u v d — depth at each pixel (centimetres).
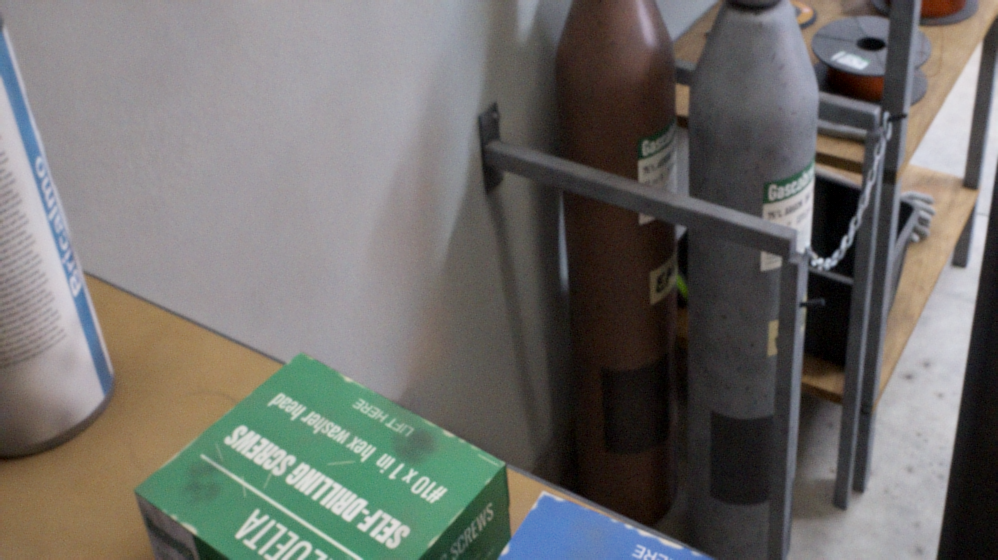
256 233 117.9
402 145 136.5
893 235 167.3
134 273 104.9
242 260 116.9
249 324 119.9
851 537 183.7
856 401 176.6
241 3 109.3
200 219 110.6
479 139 151.1
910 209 194.4
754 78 136.2
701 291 153.6
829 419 205.2
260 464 41.1
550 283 177.7
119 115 99.7
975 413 34.1
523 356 175.0
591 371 171.6
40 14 90.9
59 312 48.0
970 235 234.5
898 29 150.9
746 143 138.6
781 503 150.6
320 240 127.0
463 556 39.6
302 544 38.0
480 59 147.2
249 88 112.6
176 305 110.3
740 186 141.7
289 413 43.1
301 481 40.3
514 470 47.5
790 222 145.5
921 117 172.2
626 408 172.8
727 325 152.8
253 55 112.1
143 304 57.7
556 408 189.1
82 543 45.3
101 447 49.6
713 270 149.9
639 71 146.8
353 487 39.9
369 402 43.4
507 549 37.4
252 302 119.5
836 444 200.2
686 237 208.4
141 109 101.6
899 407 206.8
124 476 48.1
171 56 103.3
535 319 175.9
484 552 40.8
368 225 134.1
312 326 129.0
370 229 134.6
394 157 135.7
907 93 155.5
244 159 114.1
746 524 169.8
